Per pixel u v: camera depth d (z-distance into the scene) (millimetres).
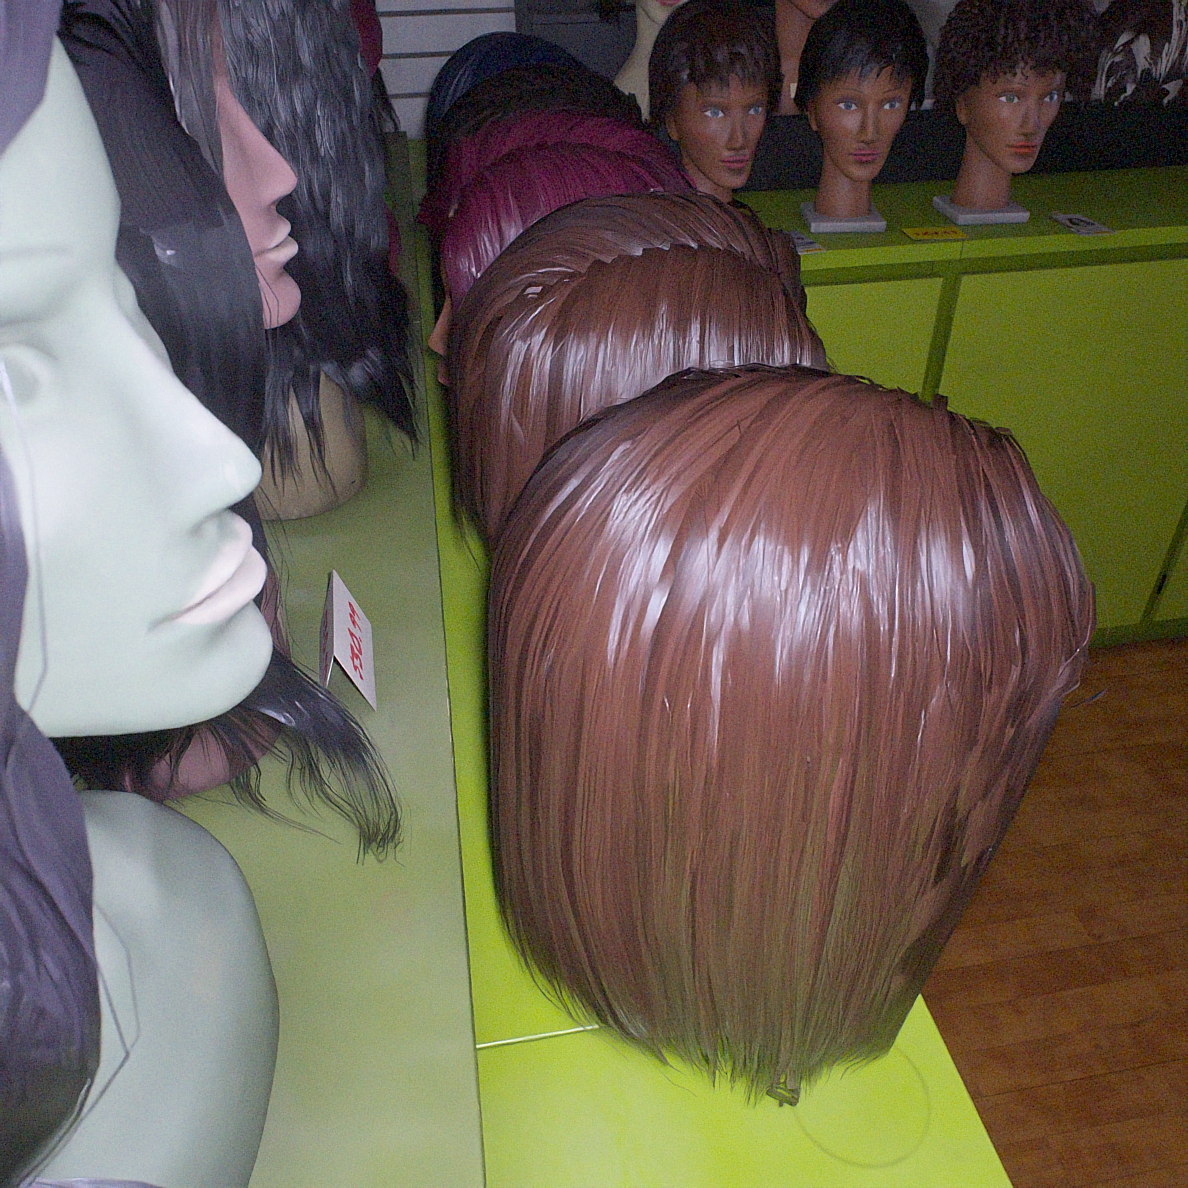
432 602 660
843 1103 463
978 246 1531
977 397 1703
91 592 206
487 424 527
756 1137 451
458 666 722
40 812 172
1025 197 1716
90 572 203
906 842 350
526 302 514
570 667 340
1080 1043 1428
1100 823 1755
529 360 500
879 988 396
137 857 333
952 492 318
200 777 517
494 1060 482
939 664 319
